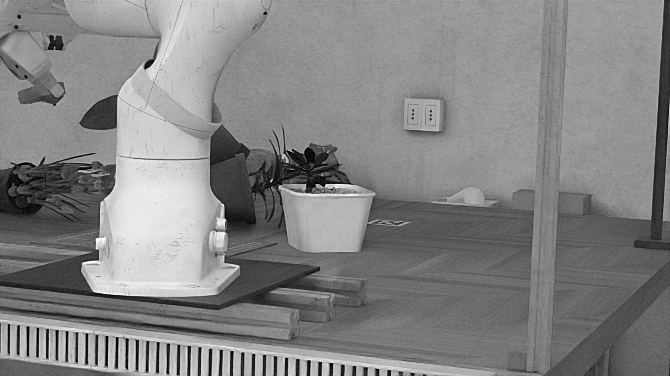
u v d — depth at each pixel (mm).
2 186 2468
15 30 2209
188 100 1687
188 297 1605
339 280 1777
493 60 3421
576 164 3372
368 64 3536
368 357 1519
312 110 3601
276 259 2108
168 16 1664
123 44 3777
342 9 3548
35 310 1679
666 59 2318
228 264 1770
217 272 1714
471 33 3435
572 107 3363
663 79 2322
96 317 1651
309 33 3585
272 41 3623
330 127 3587
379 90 3532
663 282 2261
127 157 1705
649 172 3312
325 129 3593
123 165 1704
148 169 1687
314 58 3586
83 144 3848
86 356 1615
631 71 3306
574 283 1990
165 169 1687
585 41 3338
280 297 1686
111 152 3819
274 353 1528
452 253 2219
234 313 1588
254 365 1542
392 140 3531
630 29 3298
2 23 2188
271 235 2343
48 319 1656
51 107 3874
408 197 3529
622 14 3302
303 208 2162
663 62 2320
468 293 1888
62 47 2274
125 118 1699
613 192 3346
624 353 3371
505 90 3417
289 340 1574
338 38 3558
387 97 3526
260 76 3644
